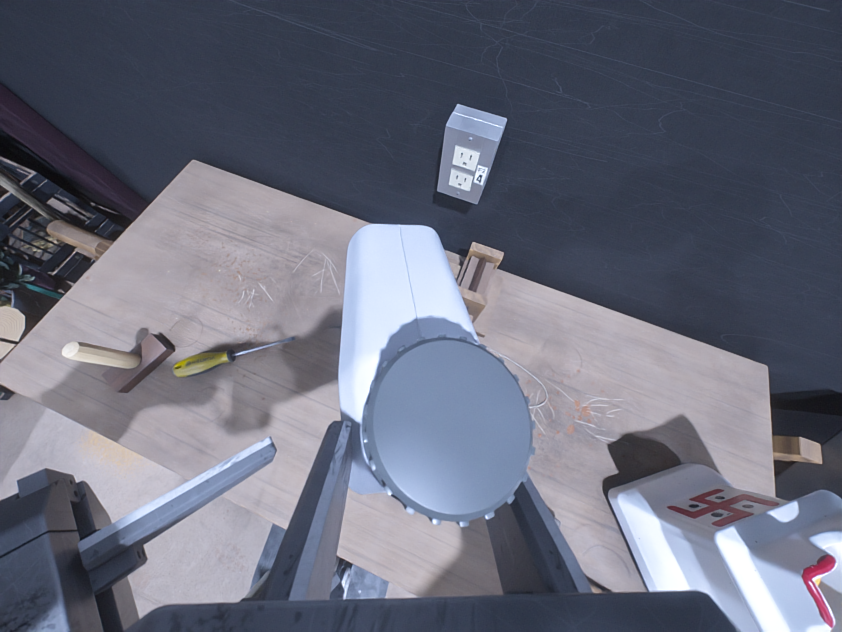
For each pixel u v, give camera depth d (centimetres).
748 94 26.7
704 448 51.5
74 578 8.5
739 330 54.9
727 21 23.5
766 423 53.4
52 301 101.6
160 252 62.8
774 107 26.8
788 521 31.1
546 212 47.8
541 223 50.3
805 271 39.7
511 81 33.1
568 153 37.8
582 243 50.7
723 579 32.6
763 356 59.0
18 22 56.2
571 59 29.4
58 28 53.5
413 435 6.0
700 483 43.6
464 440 6.1
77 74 63.8
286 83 45.0
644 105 30.4
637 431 52.2
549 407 53.3
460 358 6.9
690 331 60.9
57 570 8.0
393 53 35.3
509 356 56.6
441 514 5.5
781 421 80.8
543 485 48.7
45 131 91.6
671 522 38.3
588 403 53.8
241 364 54.5
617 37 26.7
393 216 65.3
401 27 32.6
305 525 6.6
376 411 6.1
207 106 56.7
